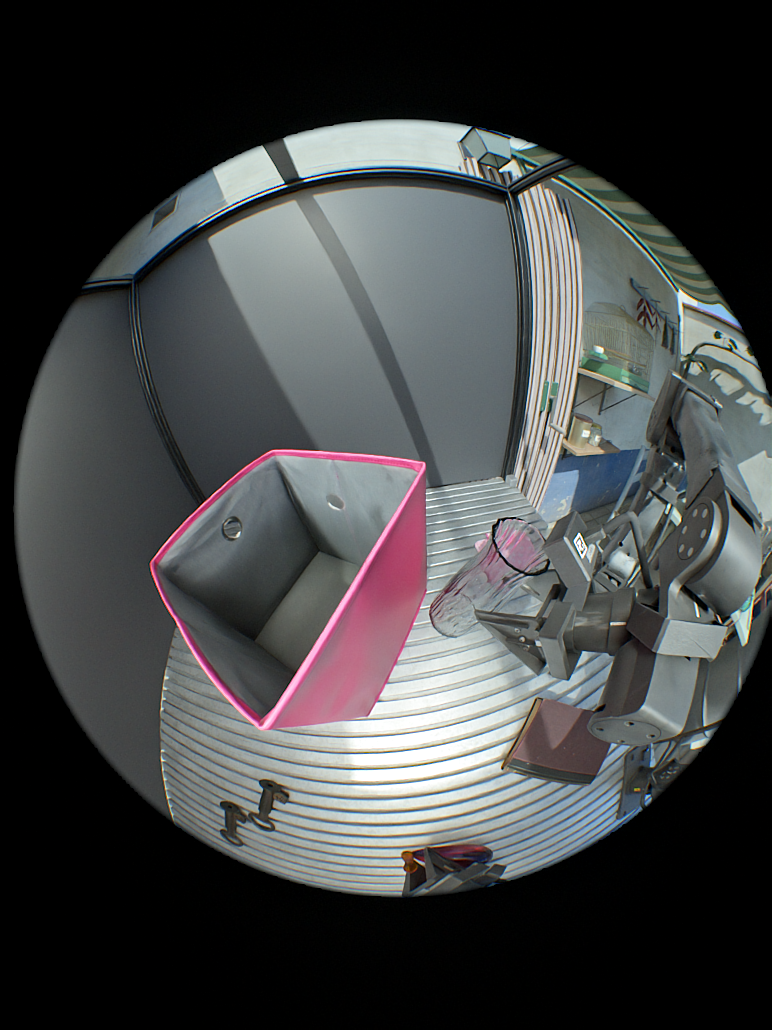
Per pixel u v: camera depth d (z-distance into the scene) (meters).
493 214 0.157
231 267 0.183
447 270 0.289
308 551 0.461
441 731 0.219
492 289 0.318
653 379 0.692
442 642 0.338
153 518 0.340
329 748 0.204
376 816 0.097
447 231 0.213
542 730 0.167
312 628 0.360
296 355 0.380
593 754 0.092
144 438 0.300
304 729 0.220
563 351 0.594
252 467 0.305
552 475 1.139
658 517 0.161
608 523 0.109
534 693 0.242
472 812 0.090
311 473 0.331
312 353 0.385
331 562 0.477
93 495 0.141
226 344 0.311
